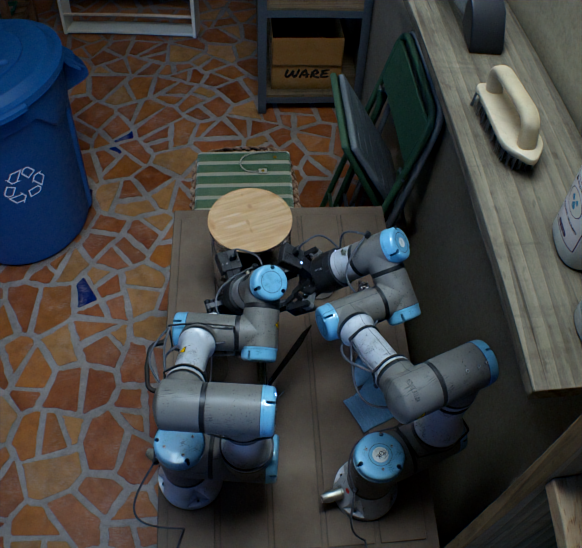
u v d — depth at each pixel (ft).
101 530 5.547
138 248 7.498
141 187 8.084
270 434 2.905
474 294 4.510
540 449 3.387
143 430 6.160
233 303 3.894
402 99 5.598
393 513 3.970
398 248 3.549
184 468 3.472
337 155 8.551
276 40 8.174
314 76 8.702
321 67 8.582
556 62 3.031
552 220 2.507
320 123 8.933
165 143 8.579
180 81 9.420
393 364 3.094
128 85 9.343
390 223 5.935
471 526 2.217
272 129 8.819
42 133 6.092
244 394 2.895
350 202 7.580
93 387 6.407
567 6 2.833
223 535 3.850
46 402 6.275
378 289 3.584
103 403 6.308
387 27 6.963
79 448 6.012
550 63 3.101
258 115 8.984
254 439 3.018
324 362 4.613
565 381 2.072
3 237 6.776
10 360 6.535
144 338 6.783
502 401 3.982
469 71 3.088
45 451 5.963
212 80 9.445
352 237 5.312
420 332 6.076
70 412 6.232
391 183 6.254
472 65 3.123
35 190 6.462
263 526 3.896
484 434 4.313
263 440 3.251
